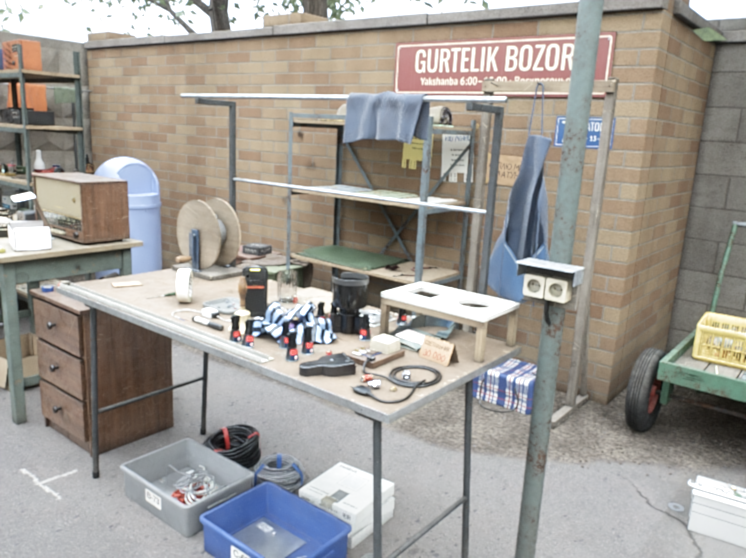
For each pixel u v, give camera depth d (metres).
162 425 2.796
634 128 3.033
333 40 4.087
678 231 3.875
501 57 3.386
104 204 2.915
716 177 3.867
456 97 1.685
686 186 3.826
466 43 3.501
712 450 2.882
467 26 3.491
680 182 3.693
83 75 5.961
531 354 3.547
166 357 2.747
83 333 2.437
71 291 2.168
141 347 2.639
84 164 4.109
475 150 3.574
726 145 3.809
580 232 3.271
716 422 3.183
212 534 1.986
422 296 1.834
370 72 3.944
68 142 5.973
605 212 3.177
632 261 3.214
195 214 2.454
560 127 3.252
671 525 2.299
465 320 1.692
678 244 3.937
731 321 3.108
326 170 4.291
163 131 5.366
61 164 5.961
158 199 4.550
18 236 2.680
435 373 1.584
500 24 3.372
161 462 2.414
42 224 2.890
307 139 4.357
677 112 3.368
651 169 3.182
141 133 5.571
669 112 3.249
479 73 3.479
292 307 2.049
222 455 2.385
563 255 1.709
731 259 3.883
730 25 3.706
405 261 3.873
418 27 3.684
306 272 4.274
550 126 3.286
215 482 2.413
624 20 2.989
